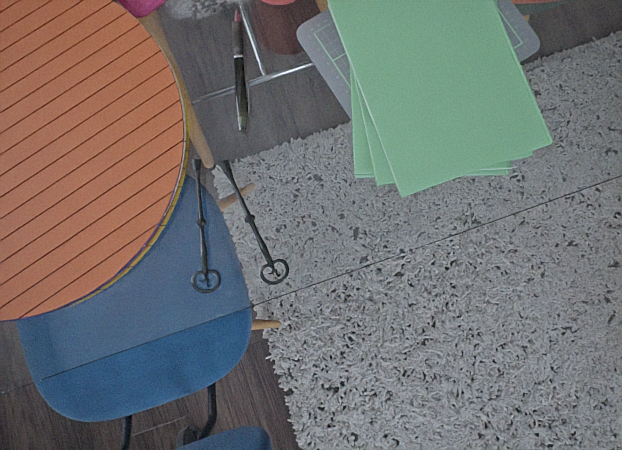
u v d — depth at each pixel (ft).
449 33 1.349
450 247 3.774
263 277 1.376
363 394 3.665
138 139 1.382
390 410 3.621
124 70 1.408
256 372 3.720
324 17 1.480
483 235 3.783
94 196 1.361
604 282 3.744
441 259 3.768
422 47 1.343
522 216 3.822
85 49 1.415
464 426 3.608
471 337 3.693
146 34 1.422
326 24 1.477
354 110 1.381
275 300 3.719
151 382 2.249
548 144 1.311
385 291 3.722
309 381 3.641
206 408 3.685
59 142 1.380
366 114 1.349
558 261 3.771
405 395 3.632
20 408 3.680
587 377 3.647
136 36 1.421
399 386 3.636
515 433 3.599
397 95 1.325
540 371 3.663
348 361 3.650
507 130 1.314
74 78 1.404
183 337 2.260
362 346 3.670
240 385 3.707
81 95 1.398
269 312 3.711
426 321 3.705
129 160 1.374
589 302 3.736
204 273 1.372
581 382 3.646
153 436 3.658
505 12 1.485
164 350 2.257
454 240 3.766
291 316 3.704
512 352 3.717
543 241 3.781
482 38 1.347
